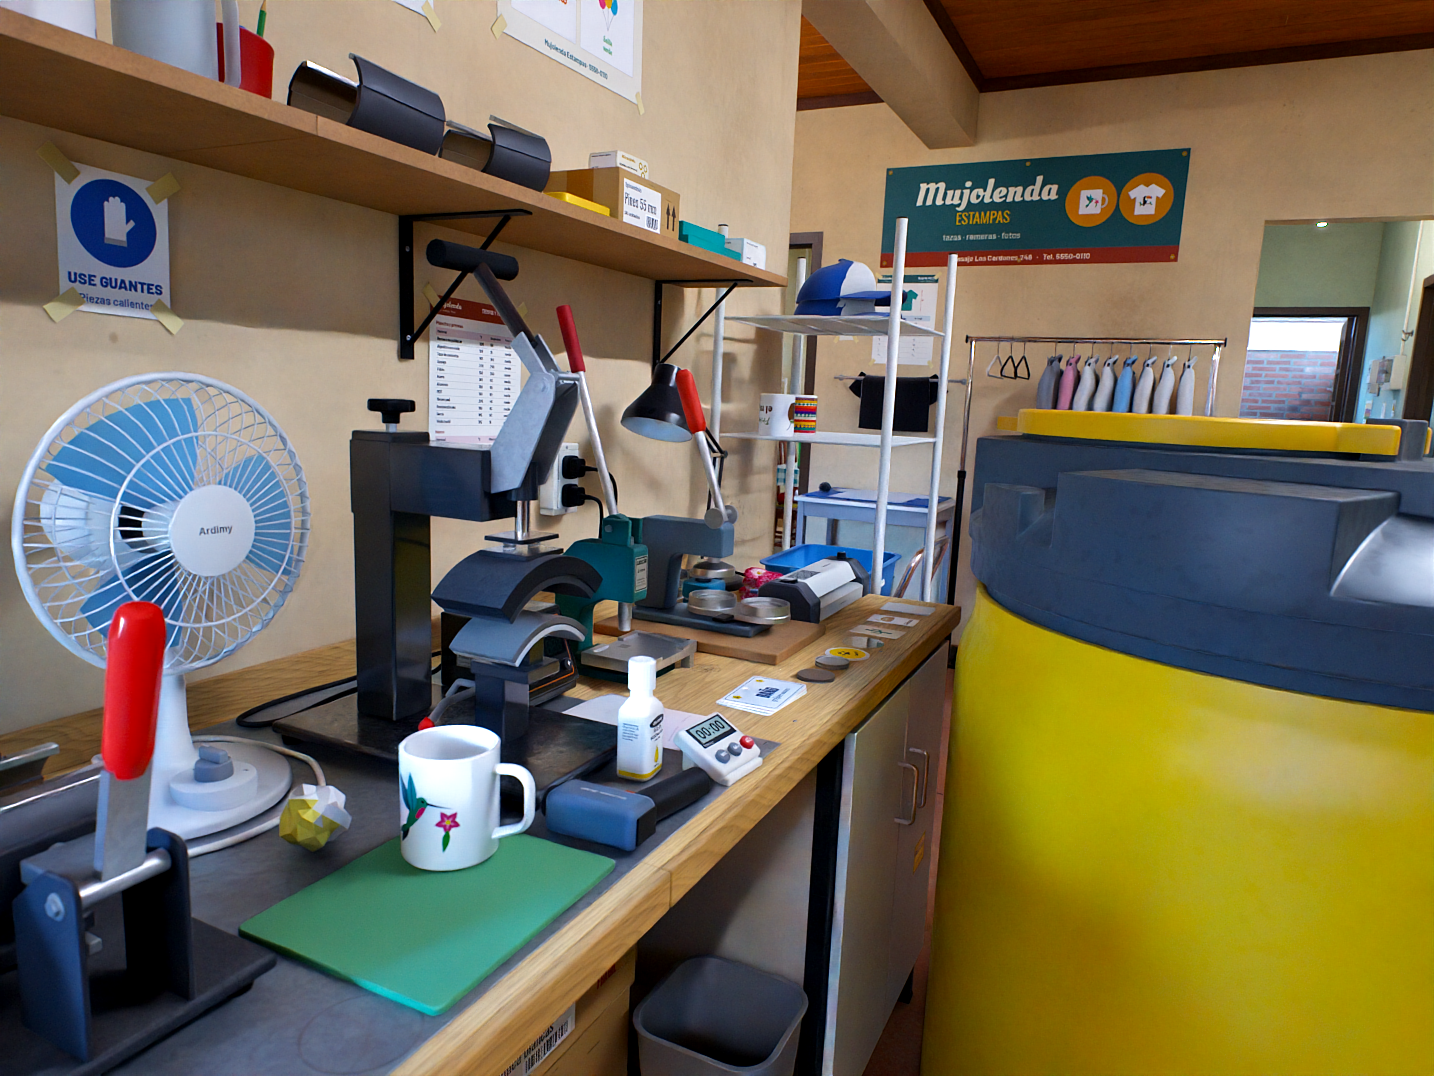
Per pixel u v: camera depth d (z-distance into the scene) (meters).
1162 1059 1.055
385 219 1.242
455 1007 0.600
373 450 0.981
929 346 4.416
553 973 0.641
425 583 1.046
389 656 1.018
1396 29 3.430
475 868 0.761
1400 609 0.888
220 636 1.089
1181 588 1.000
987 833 1.269
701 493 2.180
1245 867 0.981
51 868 0.526
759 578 1.813
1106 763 1.078
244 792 0.833
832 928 1.351
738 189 2.178
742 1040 1.383
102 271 0.925
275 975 0.624
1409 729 0.915
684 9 1.872
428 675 1.067
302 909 0.692
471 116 1.365
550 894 0.727
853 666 1.404
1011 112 4.129
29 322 0.874
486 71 1.383
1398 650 0.899
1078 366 4.140
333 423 1.202
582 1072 1.183
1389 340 5.957
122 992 0.568
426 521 1.037
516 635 0.918
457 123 1.221
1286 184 3.713
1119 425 1.274
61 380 0.904
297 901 0.702
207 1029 0.570
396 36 1.225
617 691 1.241
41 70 0.700
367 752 0.952
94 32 0.759
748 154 2.206
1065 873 1.134
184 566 0.778
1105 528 1.066
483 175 1.058
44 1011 0.521
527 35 1.453
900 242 1.842
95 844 0.513
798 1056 1.418
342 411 1.213
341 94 1.075
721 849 0.875
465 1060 0.557
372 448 0.982
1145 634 1.040
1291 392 10.440
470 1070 0.561
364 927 0.673
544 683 1.144
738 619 1.483
